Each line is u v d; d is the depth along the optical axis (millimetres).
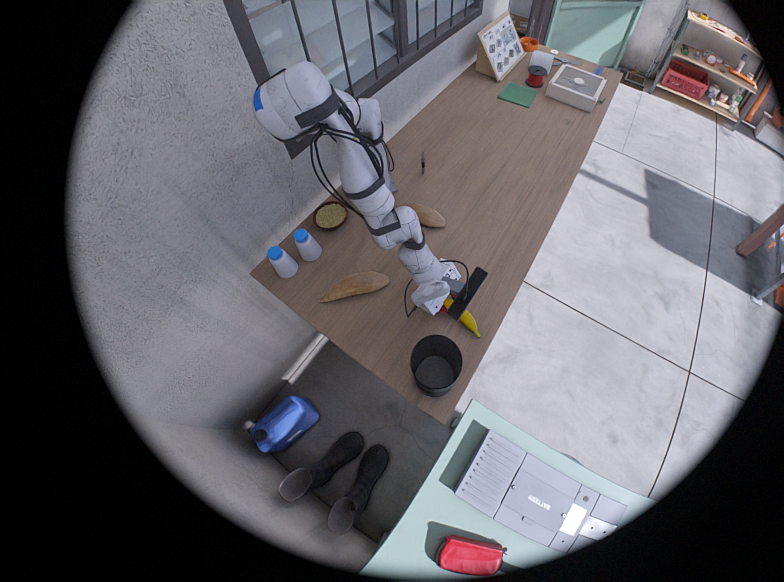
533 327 1660
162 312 731
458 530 643
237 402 1197
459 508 673
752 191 2224
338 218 986
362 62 1141
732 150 2497
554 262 1882
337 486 1244
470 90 1444
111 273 575
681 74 2652
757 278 1788
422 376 761
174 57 520
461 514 665
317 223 982
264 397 1373
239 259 899
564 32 2648
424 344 668
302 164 951
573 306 1725
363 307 863
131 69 462
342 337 816
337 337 815
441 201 1074
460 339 815
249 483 933
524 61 1603
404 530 643
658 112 2760
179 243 703
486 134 1270
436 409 720
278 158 861
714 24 2273
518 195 1090
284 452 1313
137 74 475
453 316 663
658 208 2117
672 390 1448
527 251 964
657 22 2712
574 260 1889
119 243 571
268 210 916
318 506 1133
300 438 1351
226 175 741
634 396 1445
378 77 1082
